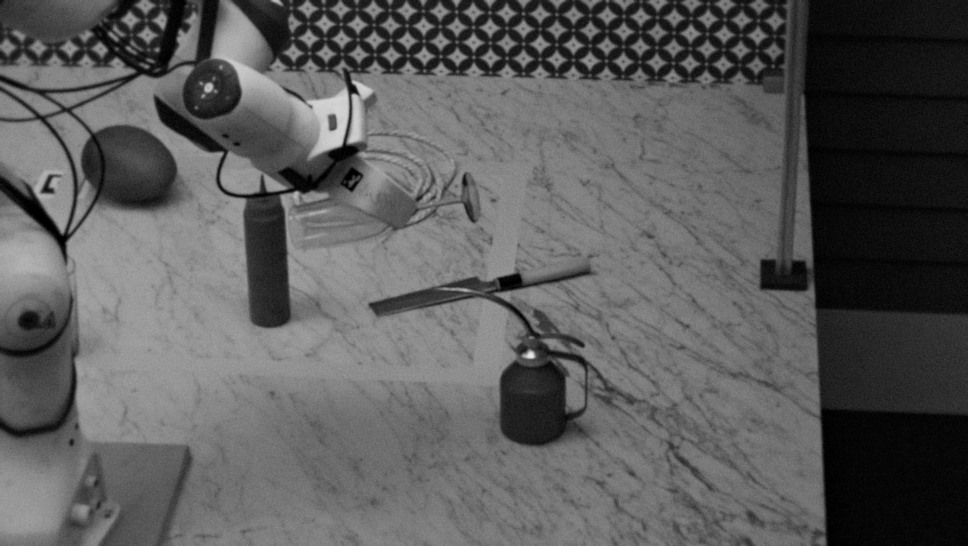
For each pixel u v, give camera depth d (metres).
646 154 3.642
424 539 2.883
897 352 4.353
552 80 3.842
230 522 2.914
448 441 3.046
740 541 2.871
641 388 3.136
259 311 3.253
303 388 3.146
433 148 3.666
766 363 3.179
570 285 3.343
